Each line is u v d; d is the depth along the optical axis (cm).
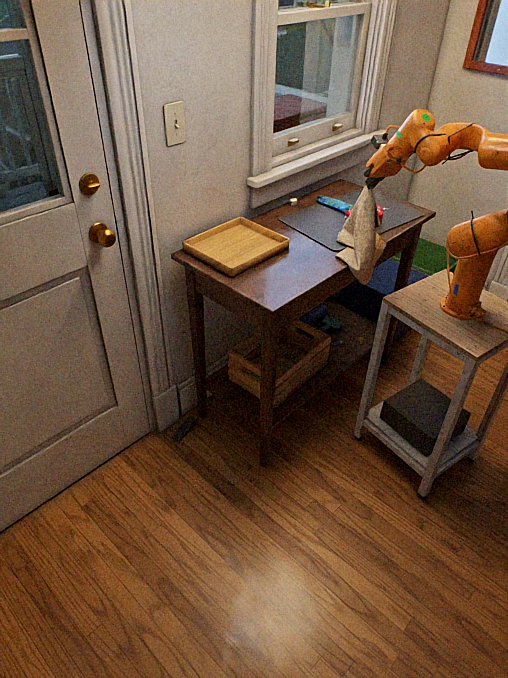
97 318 167.5
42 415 168.3
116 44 128.4
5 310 141.6
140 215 157.6
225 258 169.5
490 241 134.6
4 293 138.6
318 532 180.7
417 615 159.4
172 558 172.3
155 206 162.5
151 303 178.2
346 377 243.3
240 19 154.0
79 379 172.9
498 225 131.8
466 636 154.9
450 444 193.6
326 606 161.0
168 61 142.8
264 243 178.0
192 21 142.7
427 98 256.5
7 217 130.6
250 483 196.0
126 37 129.7
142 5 130.4
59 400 170.7
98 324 168.9
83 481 195.3
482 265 150.6
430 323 159.1
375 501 190.9
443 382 241.8
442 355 257.2
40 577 166.5
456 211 274.2
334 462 204.5
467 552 175.9
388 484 196.8
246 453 207.1
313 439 213.5
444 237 285.9
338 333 237.3
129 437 205.8
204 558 172.5
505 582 168.0
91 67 128.1
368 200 165.0
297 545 176.7
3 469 167.4
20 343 149.9
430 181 277.0
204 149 166.6
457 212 274.1
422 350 204.8
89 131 135.4
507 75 229.2
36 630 154.0
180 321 196.3
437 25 233.3
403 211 200.7
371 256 169.8
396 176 269.7
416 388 202.5
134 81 136.1
